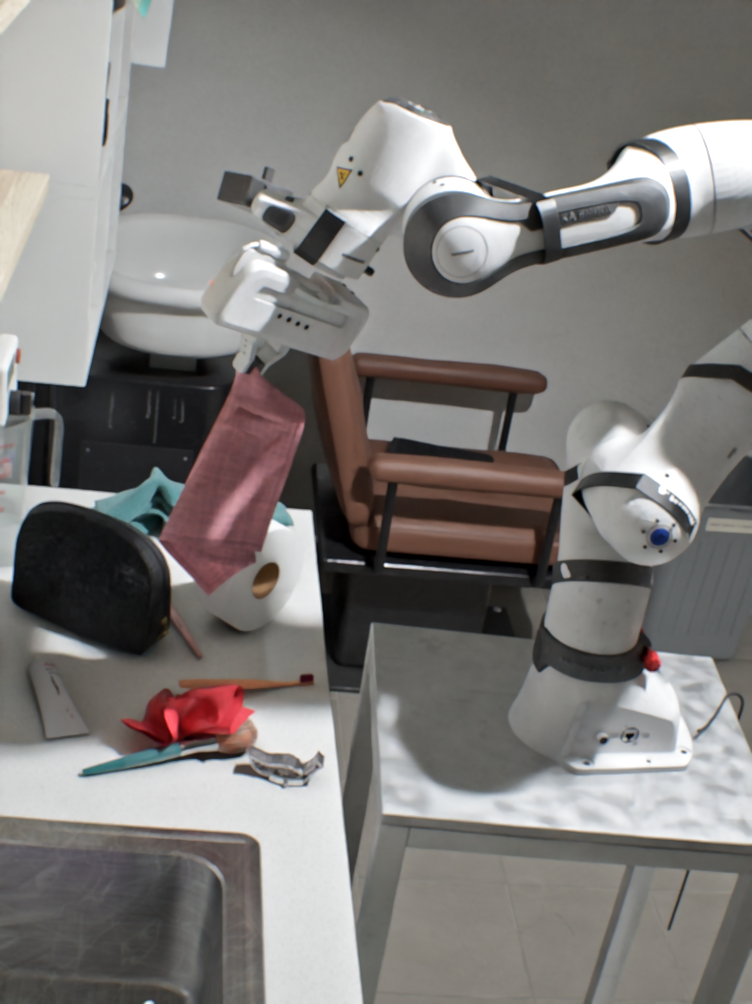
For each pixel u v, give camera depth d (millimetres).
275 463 1529
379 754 1618
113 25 2129
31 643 1737
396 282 3492
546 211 1326
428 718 1694
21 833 1432
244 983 1300
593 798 1601
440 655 1819
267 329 1440
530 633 3680
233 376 3079
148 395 3005
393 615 3334
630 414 1591
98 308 2322
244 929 1362
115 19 2126
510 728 1699
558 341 3601
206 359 3142
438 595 3320
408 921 2682
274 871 1445
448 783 1588
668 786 1640
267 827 1504
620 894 2080
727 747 1727
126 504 1972
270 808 1532
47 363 2064
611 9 3229
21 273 1998
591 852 1566
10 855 1426
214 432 1506
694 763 1688
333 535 3221
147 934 1483
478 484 2985
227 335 2898
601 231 1350
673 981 2635
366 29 3204
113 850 1436
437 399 3646
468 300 3530
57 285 2011
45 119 1902
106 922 1471
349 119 3297
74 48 1862
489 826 1541
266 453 1521
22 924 1462
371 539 3117
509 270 1346
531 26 3233
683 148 1383
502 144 3356
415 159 1374
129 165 3299
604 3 3222
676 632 3622
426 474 2965
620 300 3565
